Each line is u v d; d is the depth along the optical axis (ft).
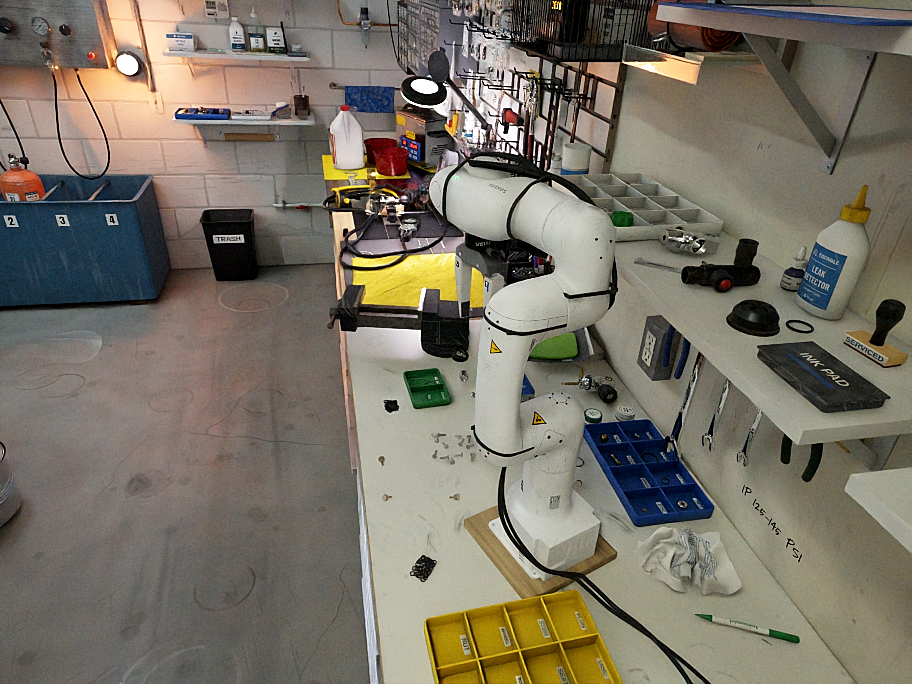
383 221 7.806
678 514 3.615
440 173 2.949
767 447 3.333
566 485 3.122
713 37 3.118
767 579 3.345
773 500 3.321
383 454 4.049
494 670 2.823
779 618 3.147
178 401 9.395
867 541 2.763
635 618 3.100
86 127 11.703
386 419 4.365
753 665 2.926
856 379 2.168
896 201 2.509
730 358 2.345
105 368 10.063
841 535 2.899
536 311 2.458
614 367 5.043
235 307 12.018
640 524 3.595
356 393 4.617
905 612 2.615
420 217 7.957
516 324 2.445
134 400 9.374
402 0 11.139
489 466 3.994
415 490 3.781
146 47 11.271
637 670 2.872
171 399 9.430
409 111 10.212
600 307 2.629
